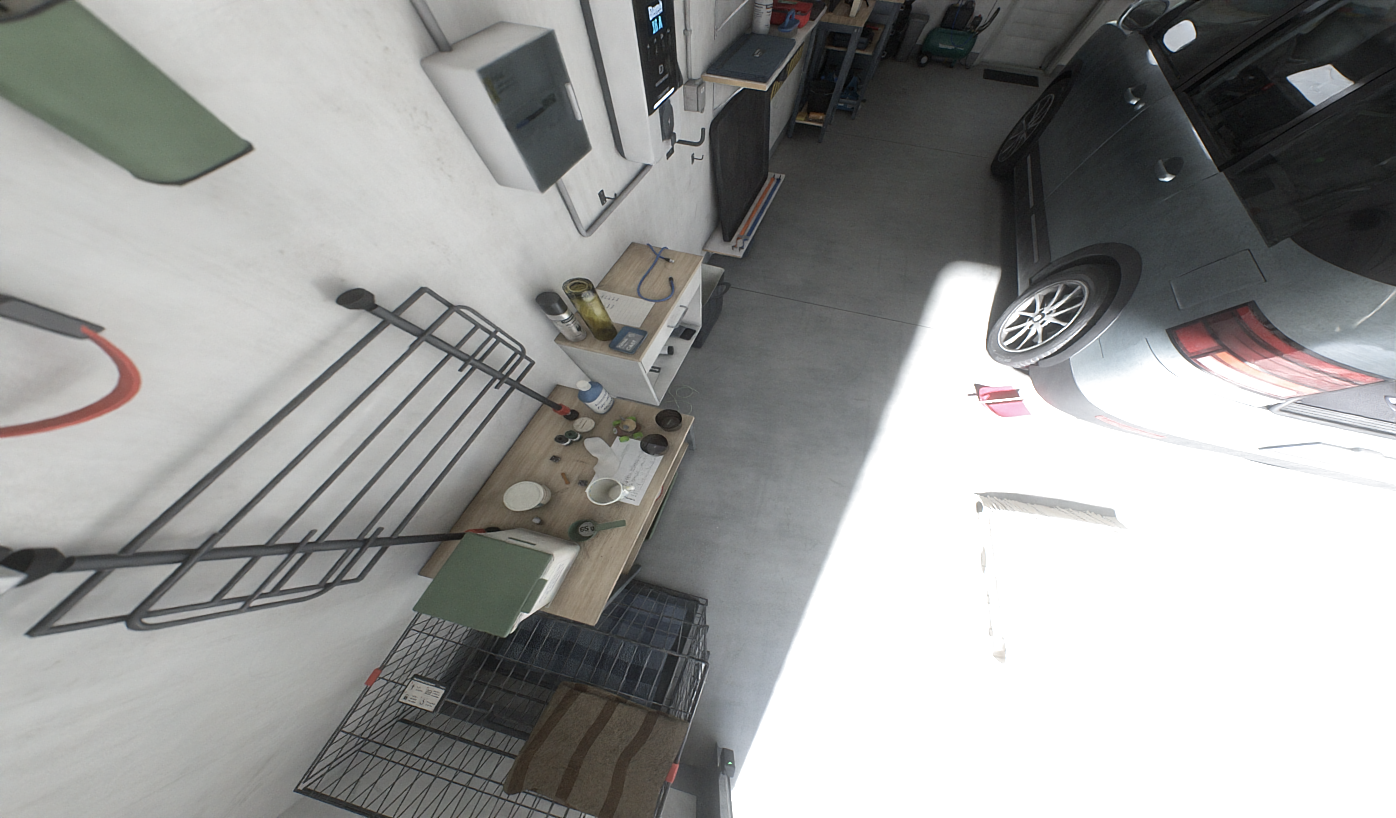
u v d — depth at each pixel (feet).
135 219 1.045
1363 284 2.727
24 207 0.894
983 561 4.905
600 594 2.752
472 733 3.490
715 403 5.941
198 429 1.336
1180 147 4.474
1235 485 5.614
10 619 1.108
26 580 1.030
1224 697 4.282
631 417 3.391
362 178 1.509
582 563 2.851
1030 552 4.734
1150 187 4.604
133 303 1.097
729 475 5.355
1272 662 4.477
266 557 1.724
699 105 3.897
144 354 1.154
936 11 12.312
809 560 4.829
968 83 12.596
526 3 1.875
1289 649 4.553
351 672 2.530
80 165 0.940
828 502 5.220
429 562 2.810
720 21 3.975
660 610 4.397
